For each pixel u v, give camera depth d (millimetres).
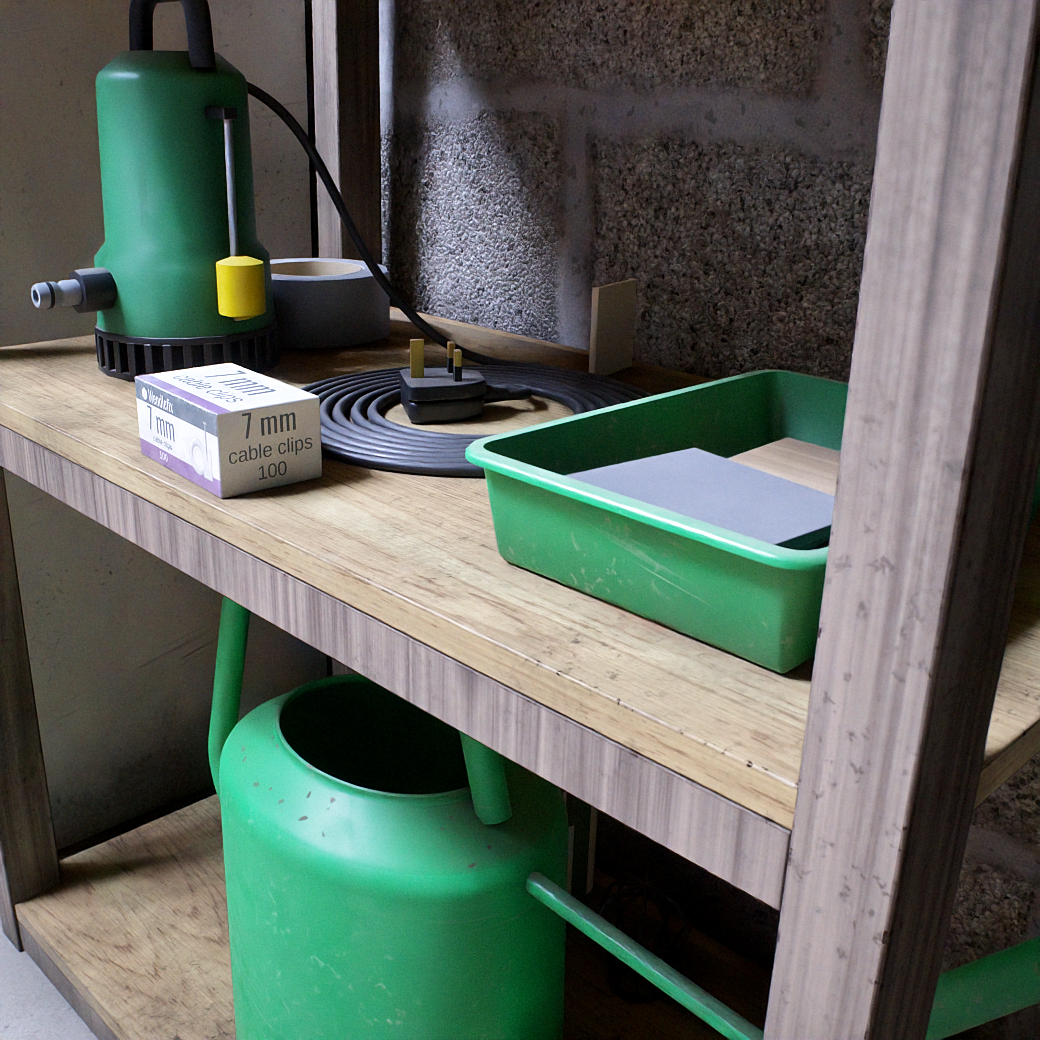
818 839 329
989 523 288
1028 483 301
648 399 546
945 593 283
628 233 869
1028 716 374
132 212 733
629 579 430
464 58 947
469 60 943
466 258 999
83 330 979
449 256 1014
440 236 1016
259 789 676
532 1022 670
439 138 989
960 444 271
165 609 1111
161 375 602
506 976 644
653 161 837
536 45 889
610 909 963
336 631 491
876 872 317
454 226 1001
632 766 381
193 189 730
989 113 249
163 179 723
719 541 381
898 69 261
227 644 810
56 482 672
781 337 795
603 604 449
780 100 752
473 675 430
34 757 925
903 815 306
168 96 708
